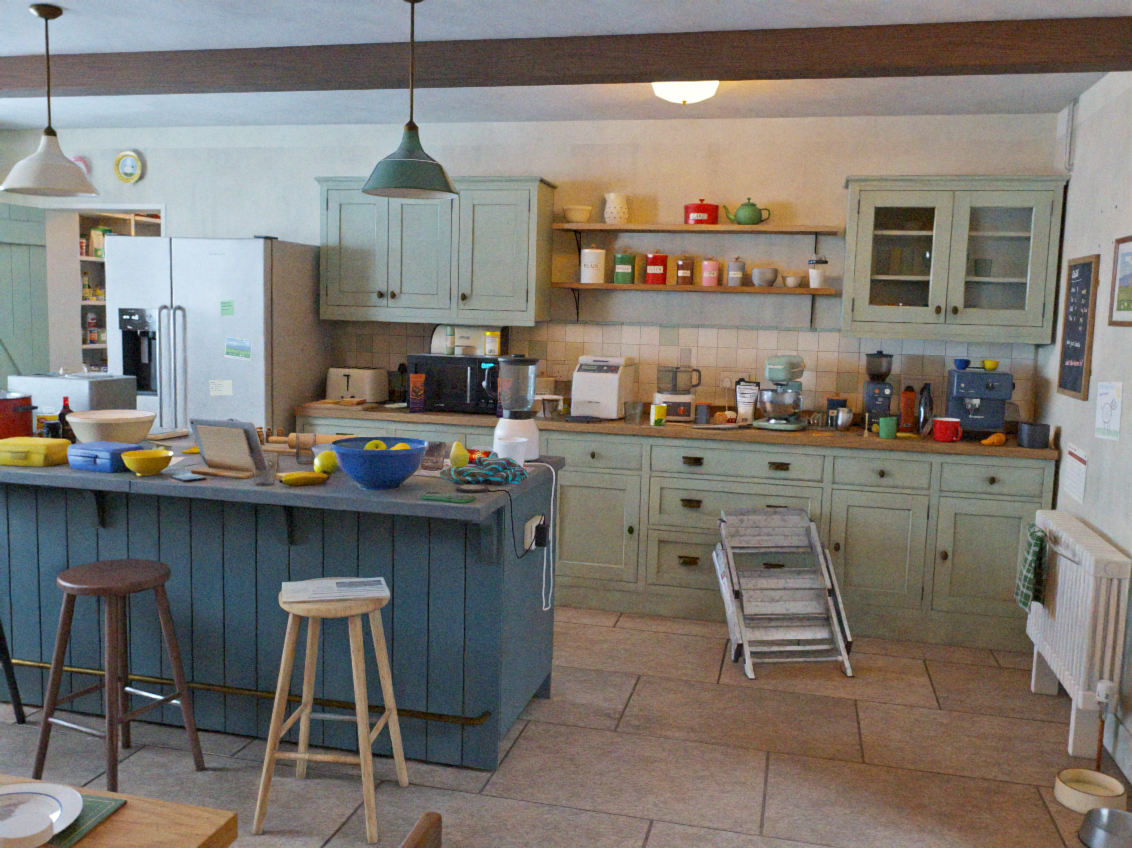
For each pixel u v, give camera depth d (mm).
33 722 3395
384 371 5404
